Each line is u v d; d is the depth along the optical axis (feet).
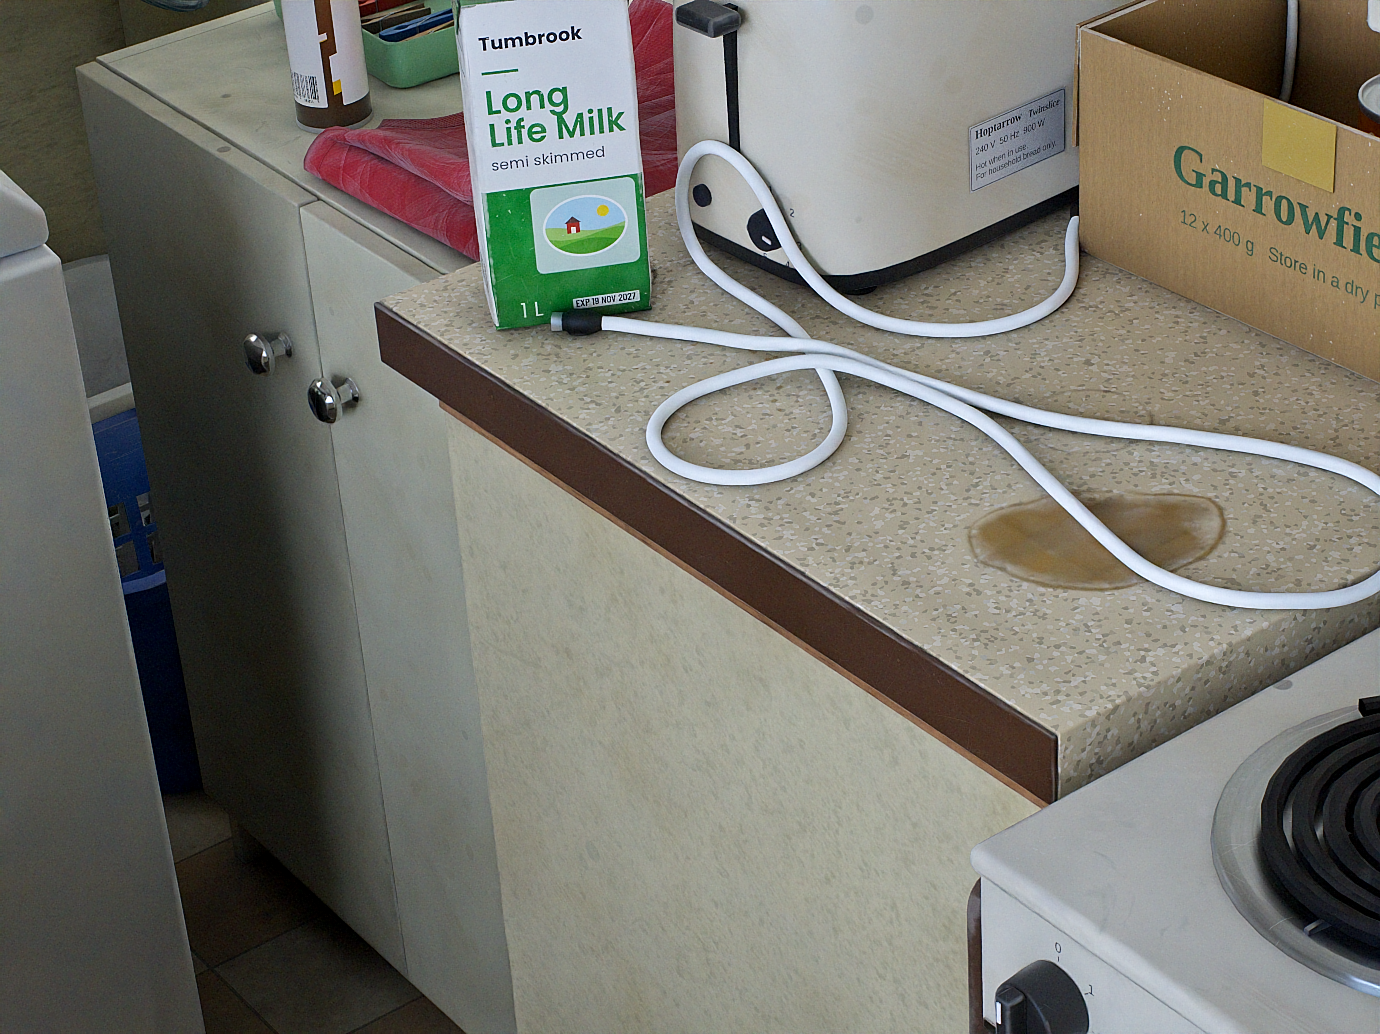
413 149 6.928
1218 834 4.320
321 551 7.774
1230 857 4.273
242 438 7.924
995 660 4.669
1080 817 4.401
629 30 5.402
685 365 5.509
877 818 5.178
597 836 6.074
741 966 5.775
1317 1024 4.002
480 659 6.216
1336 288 5.293
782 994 5.683
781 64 5.494
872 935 5.334
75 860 6.905
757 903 5.634
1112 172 5.633
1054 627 4.734
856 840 5.261
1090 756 4.568
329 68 7.386
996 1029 4.301
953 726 4.699
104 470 9.789
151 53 7.967
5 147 10.588
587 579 5.715
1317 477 5.055
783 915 5.569
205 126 7.576
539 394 5.454
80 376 6.405
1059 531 4.965
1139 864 4.303
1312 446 5.139
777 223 5.607
